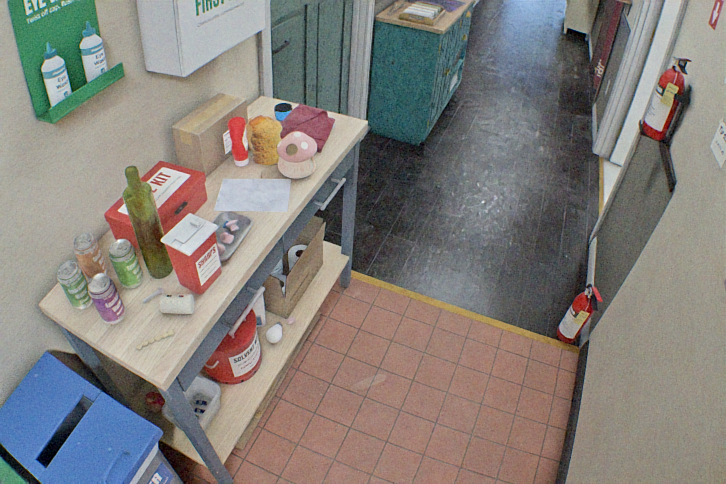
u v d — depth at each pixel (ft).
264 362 5.717
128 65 3.706
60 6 2.727
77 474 2.857
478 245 8.442
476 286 7.760
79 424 3.155
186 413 3.688
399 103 9.901
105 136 3.758
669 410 3.291
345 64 9.027
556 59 15.452
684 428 2.907
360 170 9.768
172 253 3.422
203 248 3.449
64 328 3.637
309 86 7.910
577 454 5.139
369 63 9.327
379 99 10.021
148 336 3.357
